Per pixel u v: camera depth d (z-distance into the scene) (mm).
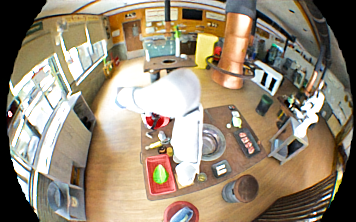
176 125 335
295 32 1404
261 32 4837
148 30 3921
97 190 1056
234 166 775
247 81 3369
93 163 1350
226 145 918
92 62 2481
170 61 2482
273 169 1276
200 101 2460
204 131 1122
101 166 1344
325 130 1584
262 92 2939
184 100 195
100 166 1340
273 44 4663
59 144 740
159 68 2049
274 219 484
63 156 761
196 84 229
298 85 3771
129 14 3192
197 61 3587
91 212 768
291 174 1097
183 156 353
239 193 806
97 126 1900
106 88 2941
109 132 1819
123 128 1902
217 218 919
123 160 1473
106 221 752
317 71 644
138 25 3811
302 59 3048
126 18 3295
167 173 742
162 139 933
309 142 1460
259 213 828
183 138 320
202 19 4158
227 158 830
